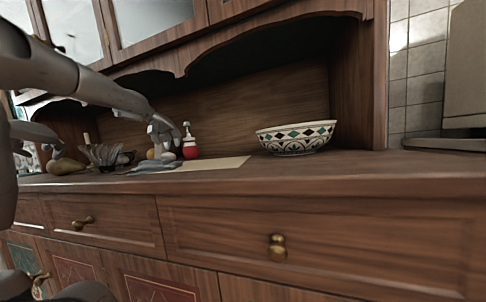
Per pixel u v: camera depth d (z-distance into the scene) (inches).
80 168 20.43
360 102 13.50
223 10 13.19
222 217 10.21
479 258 6.27
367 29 11.69
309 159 11.63
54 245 18.43
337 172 7.18
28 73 7.03
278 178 7.57
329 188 6.85
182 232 11.61
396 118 19.99
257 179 7.91
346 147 16.59
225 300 11.11
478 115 13.55
